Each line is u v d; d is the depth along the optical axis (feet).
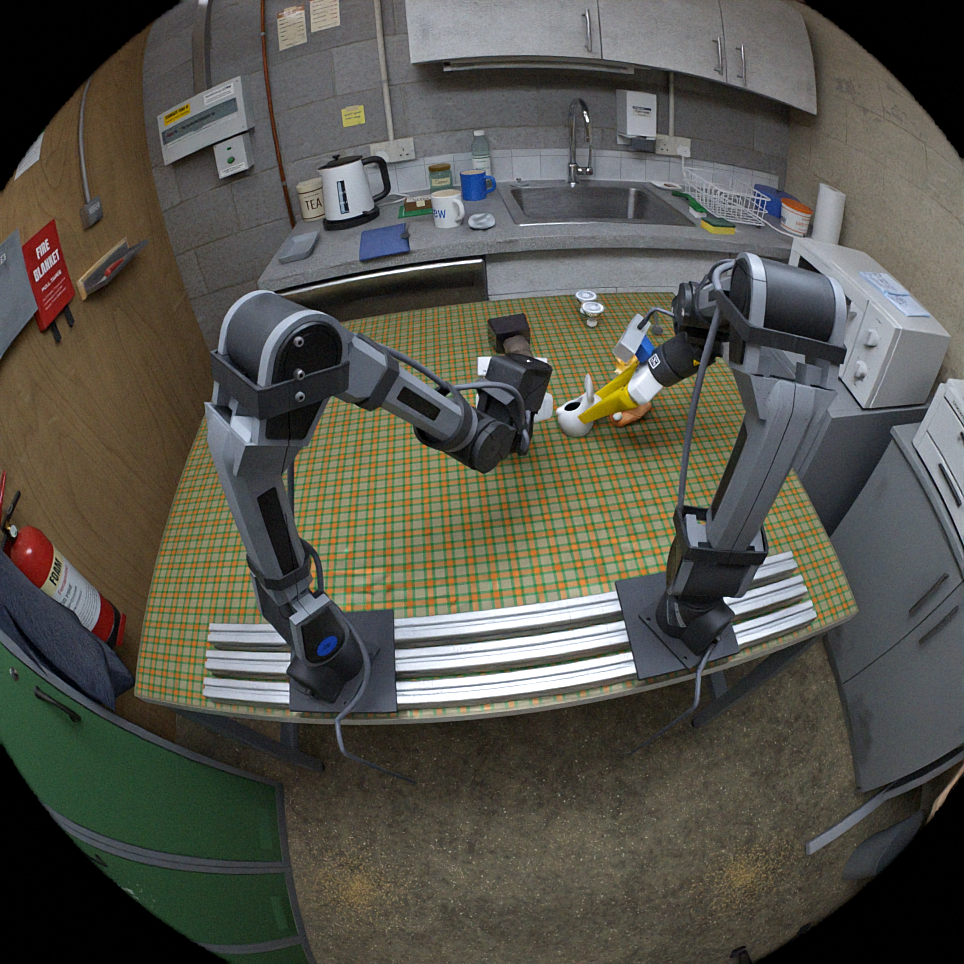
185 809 1.903
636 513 2.347
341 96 3.852
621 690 1.773
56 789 0.775
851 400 3.159
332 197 3.995
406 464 2.646
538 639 1.858
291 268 3.694
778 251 3.803
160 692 1.738
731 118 4.218
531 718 4.001
